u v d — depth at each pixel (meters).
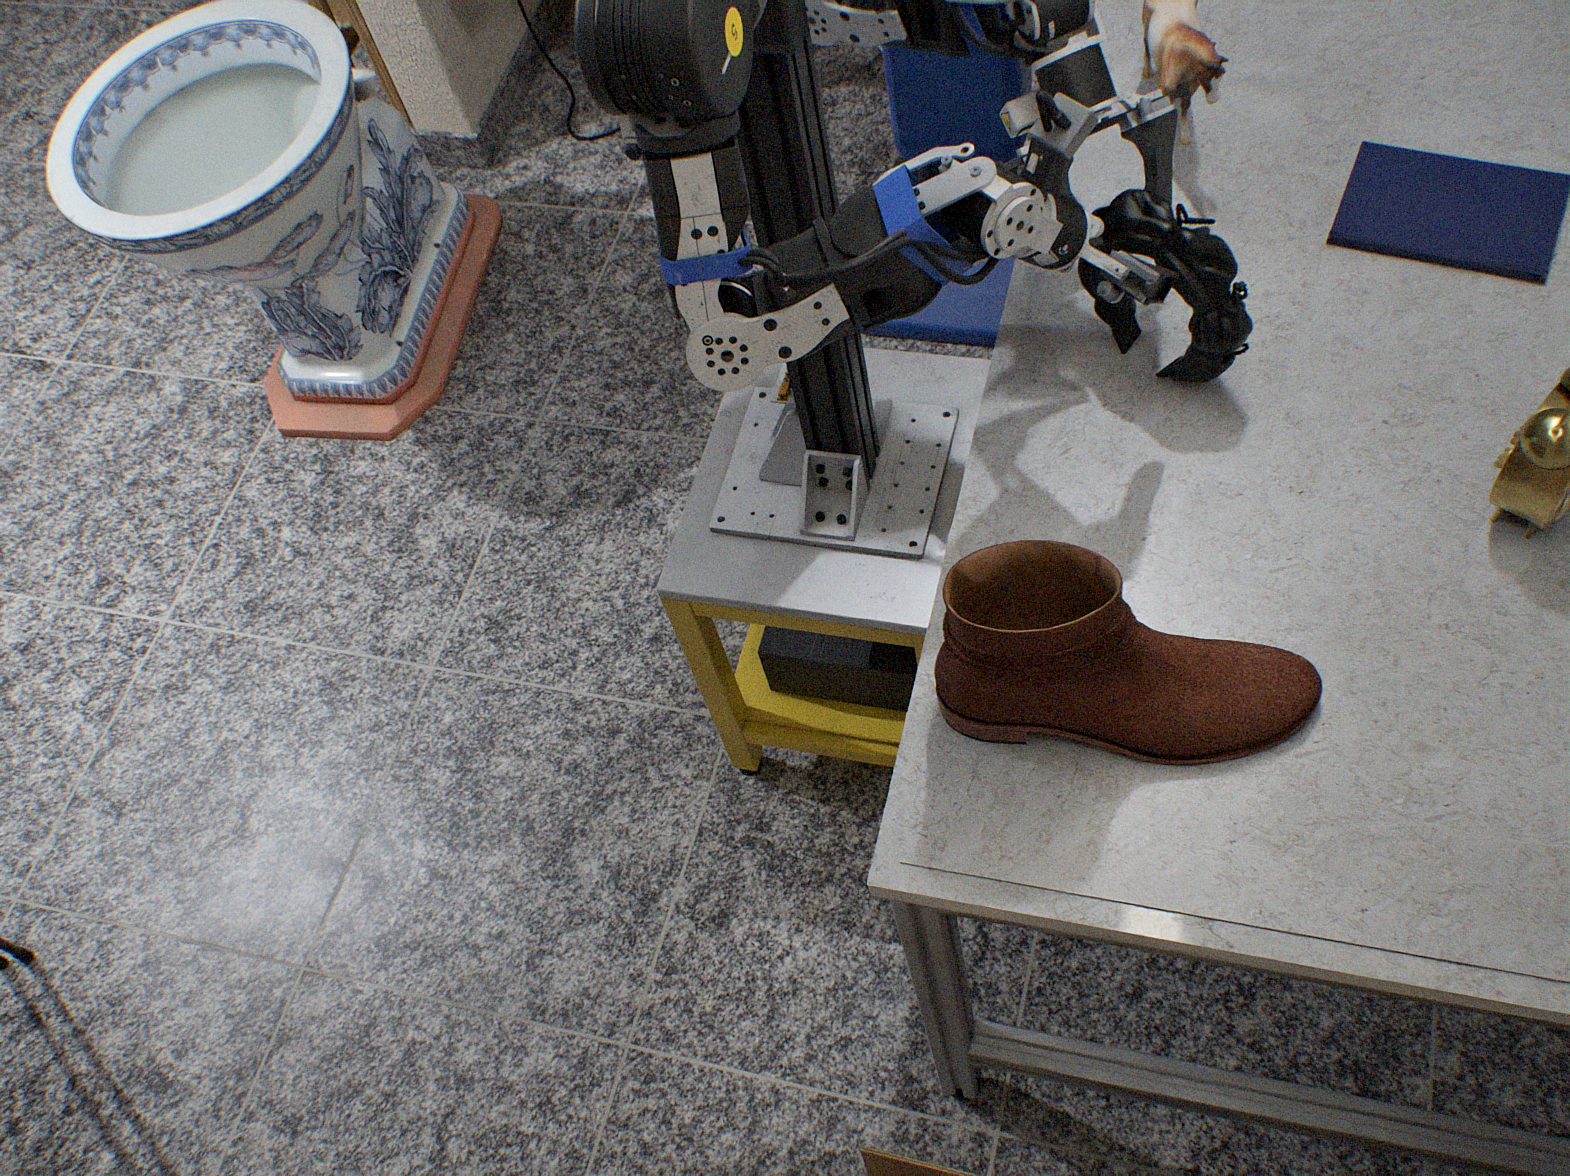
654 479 2.297
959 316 2.307
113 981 2.002
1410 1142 1.456
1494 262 1.346
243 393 2.525
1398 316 1.344
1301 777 1.137
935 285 1.115
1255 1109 1.493
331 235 2.139
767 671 1.856
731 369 1.103
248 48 2.149
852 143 2.610
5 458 2.532
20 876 2.107
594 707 2.106
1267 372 1.335
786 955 1.878
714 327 1.081
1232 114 1.504
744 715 1.891
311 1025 1.927
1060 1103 1.737
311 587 2.291
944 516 1.608
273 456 2.441
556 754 2.076
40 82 3.067
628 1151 1.784
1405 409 1.292
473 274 2.555
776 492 1.646
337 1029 1.919
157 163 2.180
